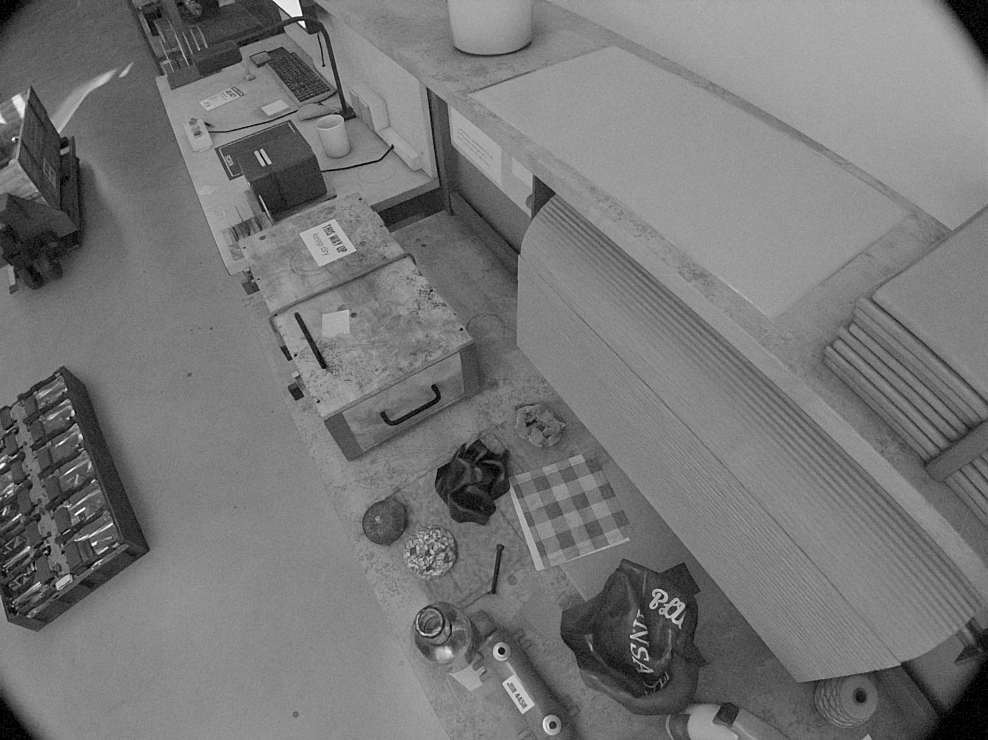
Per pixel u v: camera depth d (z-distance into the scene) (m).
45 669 1.470
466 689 0.719
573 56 0.530
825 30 0.408
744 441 0.438
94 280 2.564
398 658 1.507
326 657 1.513
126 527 1.663
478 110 0.470
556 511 0.863
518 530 0.849
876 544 0.363
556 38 0.560
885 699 0.658
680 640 0.684
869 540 0.366
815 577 0.411
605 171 0.405
